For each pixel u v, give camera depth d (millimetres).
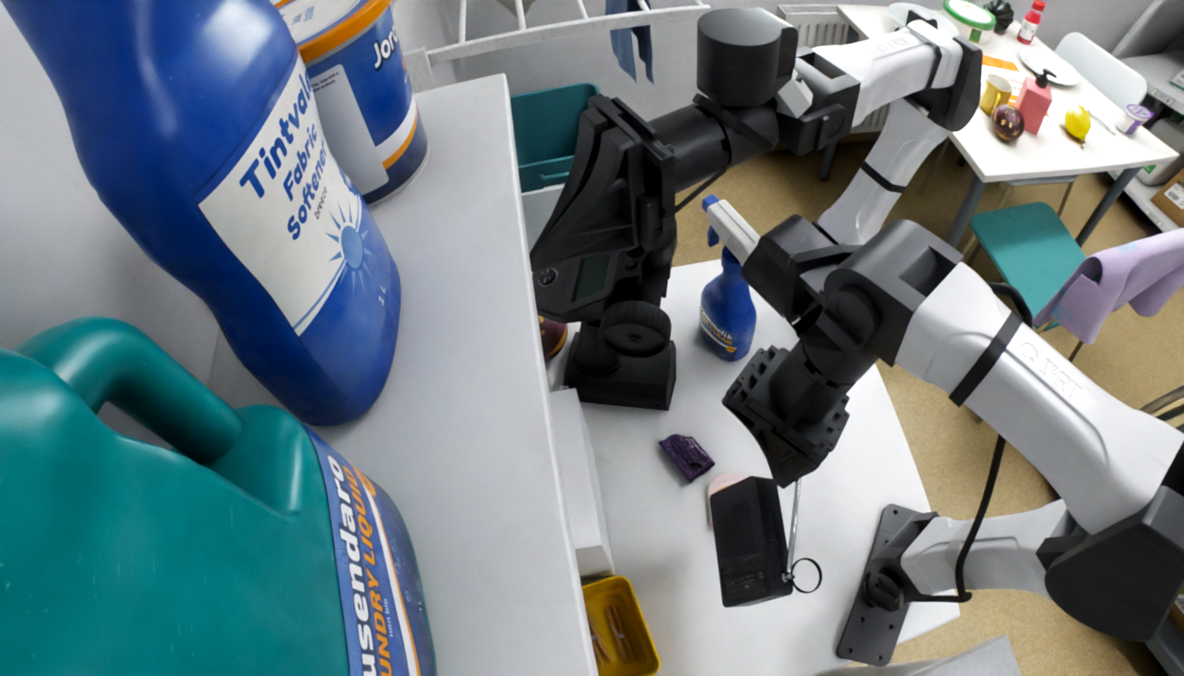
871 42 465
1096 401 248
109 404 202
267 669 100
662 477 707
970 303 304
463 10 852
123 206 135
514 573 231
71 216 192
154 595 79
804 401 440
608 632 606
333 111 284
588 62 1776
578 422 564
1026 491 1412
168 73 126
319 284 219
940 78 493
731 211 630
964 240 1934
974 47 461
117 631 72
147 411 127
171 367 136
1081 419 246
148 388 125
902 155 594
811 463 470
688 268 873
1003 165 1122
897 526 632
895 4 1439
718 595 623
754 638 591
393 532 214
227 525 106
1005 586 358
